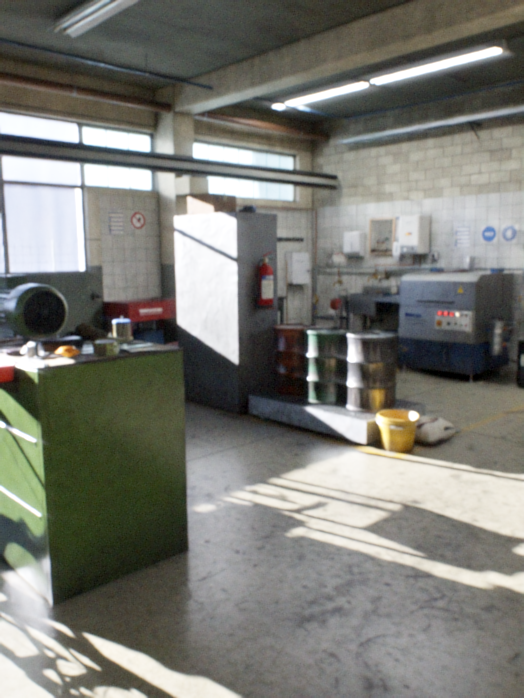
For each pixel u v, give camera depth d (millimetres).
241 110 8224
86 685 2062
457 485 3804
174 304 7038
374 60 5300
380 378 4728
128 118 7085
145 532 2818
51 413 2445
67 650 2247
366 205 8638
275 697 1997
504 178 7181
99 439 2605
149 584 2693
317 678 2084
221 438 4834
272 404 5246
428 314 7045
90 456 2584
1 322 3434
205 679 2085
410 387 6608
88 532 2614
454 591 2612
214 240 5528
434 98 7713
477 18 4407
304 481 3898
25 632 2357
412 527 3227
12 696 2014
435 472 4034
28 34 5431
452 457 4327
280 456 4387
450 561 2867
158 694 2016
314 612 2469
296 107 7442
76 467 2544
